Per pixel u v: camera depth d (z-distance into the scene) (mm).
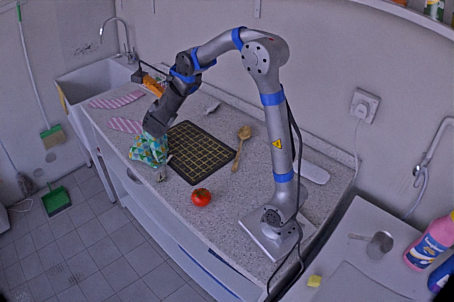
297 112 932
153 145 820
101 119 1072
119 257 1353
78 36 1564
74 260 1269
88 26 1589
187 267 1251
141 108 1148
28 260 1160
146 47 1550
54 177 1825
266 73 430
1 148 1350
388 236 558
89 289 1118
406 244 555
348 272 527
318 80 810
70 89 1648
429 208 609
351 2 605
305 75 841
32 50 1327
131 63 1658
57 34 1430
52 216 1532
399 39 542
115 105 1163
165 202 725
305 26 758
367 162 776
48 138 1627
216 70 1165
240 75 1069
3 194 1436
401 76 581
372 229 632
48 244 1321
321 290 496
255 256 575
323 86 805
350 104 753
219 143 944
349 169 821
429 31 457
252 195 746
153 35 1434
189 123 1047
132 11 1508
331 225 1011
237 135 989
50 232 1410
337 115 807
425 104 546
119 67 1698
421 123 574
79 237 1429
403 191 688
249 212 694
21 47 1249
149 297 1147
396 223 632
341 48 699
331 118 830
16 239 1270
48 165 1746
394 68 590
